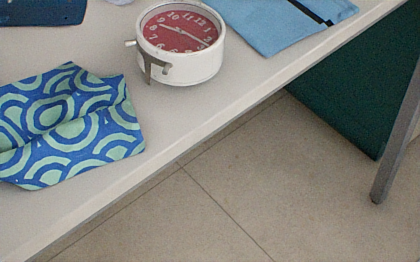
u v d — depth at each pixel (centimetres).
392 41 143.0
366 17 85.0
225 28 75.6
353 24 83.6
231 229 160.9
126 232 160.6
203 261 155.5
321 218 162.8
